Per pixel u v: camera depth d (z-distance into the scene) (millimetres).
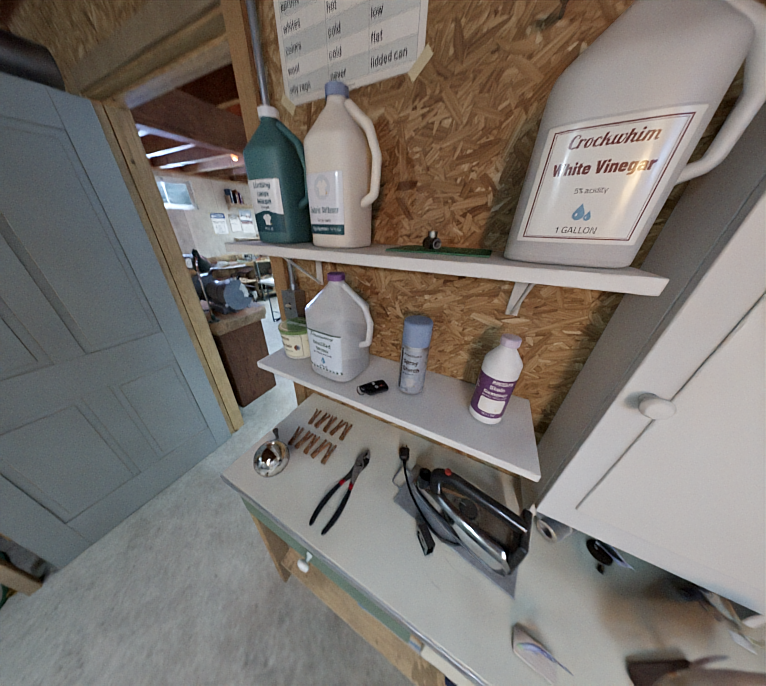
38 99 777
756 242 232
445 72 387
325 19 433
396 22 389
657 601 449
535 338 492
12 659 882
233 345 1858
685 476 342
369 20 404
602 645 400
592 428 385
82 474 1095
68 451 1036
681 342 288
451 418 494
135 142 1017
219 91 1491
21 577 994
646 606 443
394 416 496
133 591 1050
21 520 961
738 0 198
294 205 497
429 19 370
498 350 426
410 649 791
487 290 497
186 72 725
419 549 515
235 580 1088
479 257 350
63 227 883
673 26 190
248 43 509
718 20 179
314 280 722
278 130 451
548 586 465
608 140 227
